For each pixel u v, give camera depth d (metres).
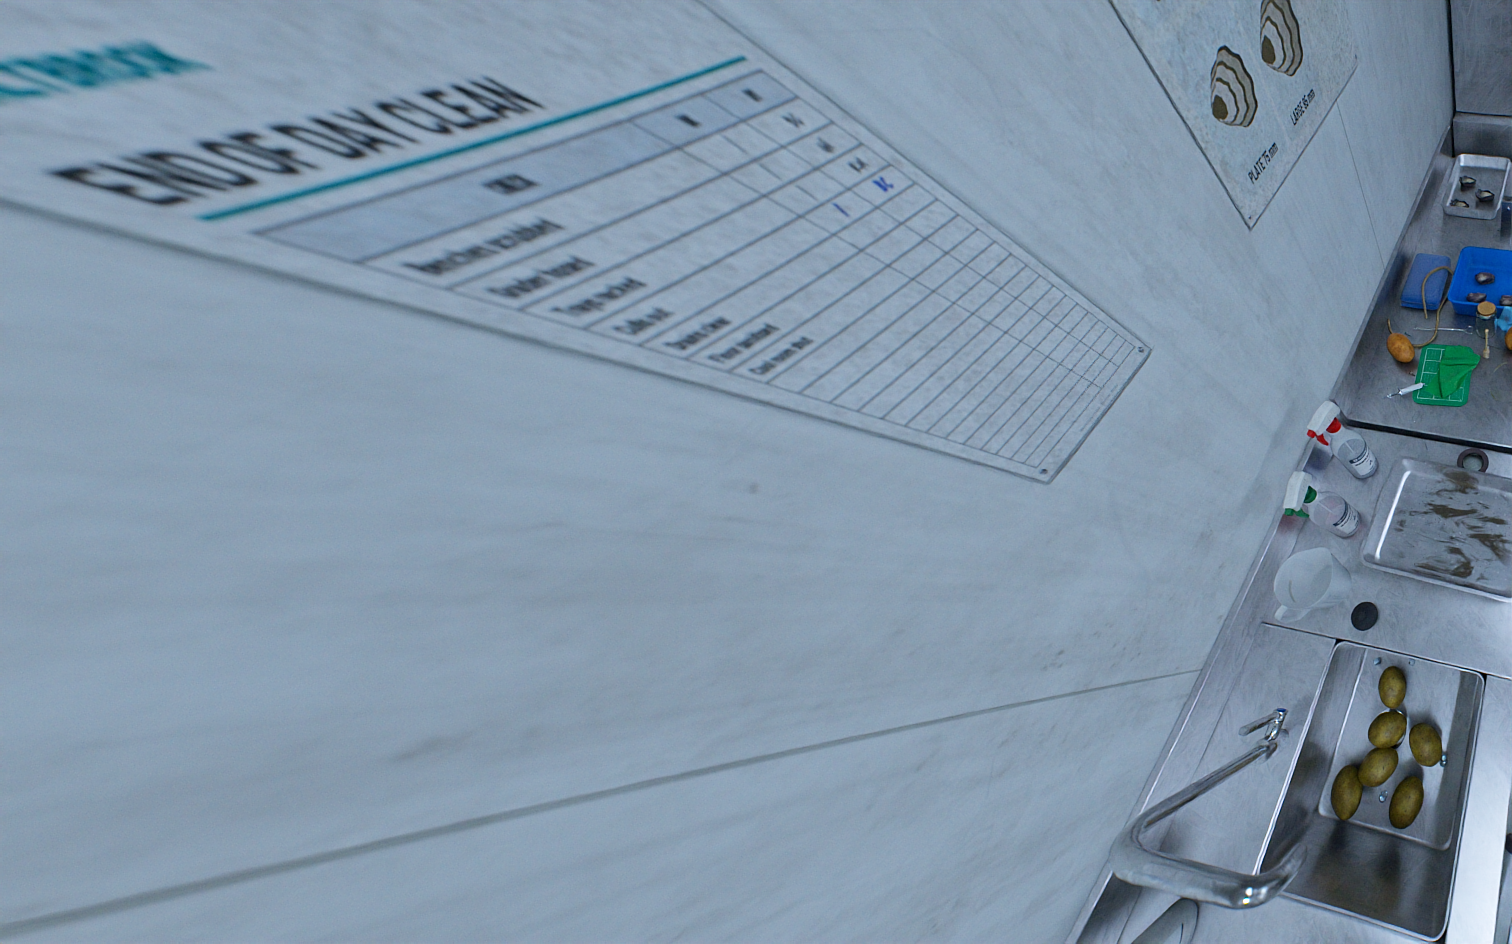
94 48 0.184
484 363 0.226
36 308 0.185
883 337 0.313
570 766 0.262
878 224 0.305
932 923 0.427
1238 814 0.692
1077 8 0.398
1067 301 0.410
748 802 0.313
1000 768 0.444
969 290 0.348
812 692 0.322
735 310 0.267
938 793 0.402
